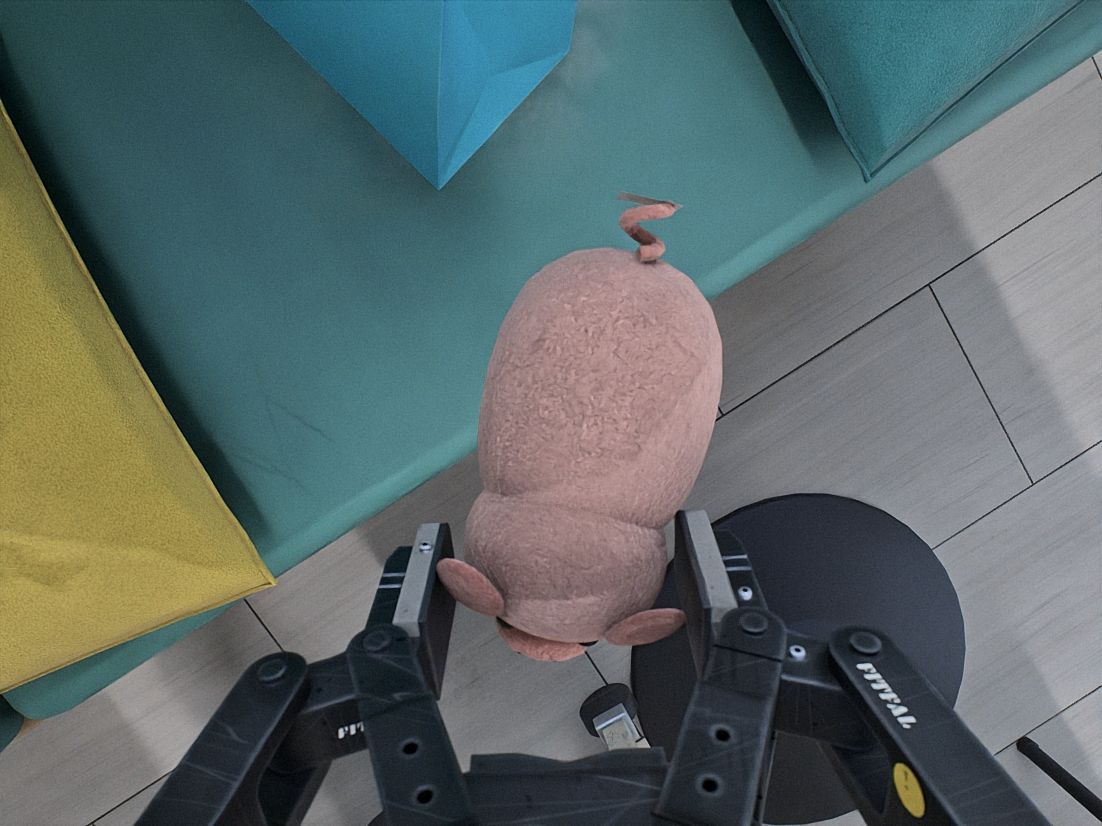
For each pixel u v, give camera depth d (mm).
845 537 948
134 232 401
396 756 113
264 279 411
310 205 408
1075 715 1035
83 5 385
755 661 132
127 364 359
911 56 353
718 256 435
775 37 423
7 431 318
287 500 427
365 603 913
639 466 160
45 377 326
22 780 897
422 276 419
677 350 157
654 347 156
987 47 358
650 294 158
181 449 369
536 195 420
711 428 170
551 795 112
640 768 116
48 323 331
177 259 405
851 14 353
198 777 119
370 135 407
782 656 133
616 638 163
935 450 965
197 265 406
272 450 423
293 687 134
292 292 413
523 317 163
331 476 428
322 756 141
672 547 945
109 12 387
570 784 114
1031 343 960
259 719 128
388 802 107
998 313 951
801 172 434
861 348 938
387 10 233
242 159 402
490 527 167
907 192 919
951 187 924
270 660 138
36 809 903
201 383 414
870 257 924
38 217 343
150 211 400
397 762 112
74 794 906
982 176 926
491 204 418
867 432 953
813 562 944
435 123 297
